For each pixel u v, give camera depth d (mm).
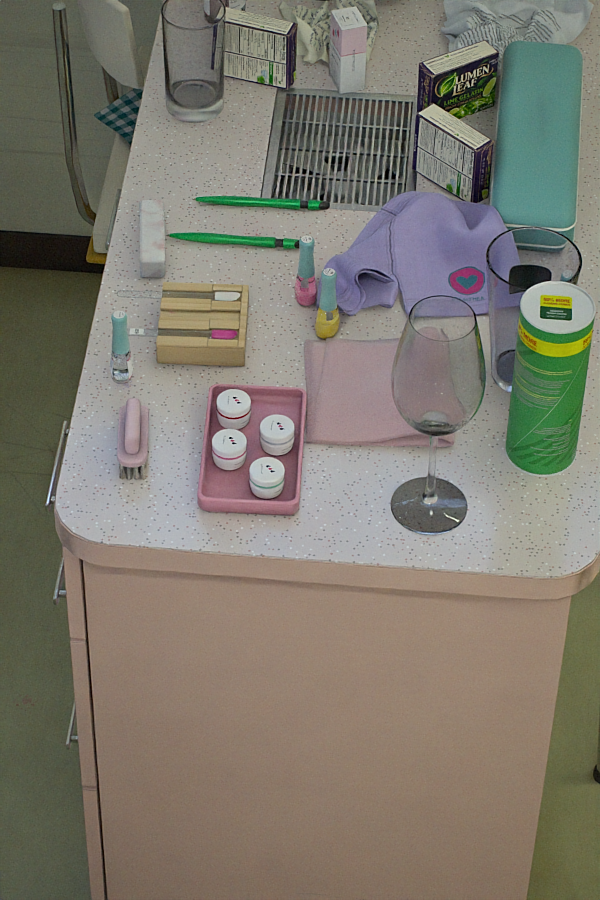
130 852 2509
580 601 3084
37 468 3236
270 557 2134
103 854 2534
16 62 3270
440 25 2700
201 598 2217
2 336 3418
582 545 2147
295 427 2239
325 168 2606
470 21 2651
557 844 2816
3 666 2994
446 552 2139
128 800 2445
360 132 2561
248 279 2391
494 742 2327
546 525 2163
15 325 3435
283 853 2485
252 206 2466
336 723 2327
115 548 2142
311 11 2705
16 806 2843
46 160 3385
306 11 2700
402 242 2412
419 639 2230
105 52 2735
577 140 2480
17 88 3301
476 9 2678
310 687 2293
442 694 2283
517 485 2198
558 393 2132
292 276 2396
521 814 2404
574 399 2147
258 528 2155
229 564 2143
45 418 3303
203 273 2397
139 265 2404
